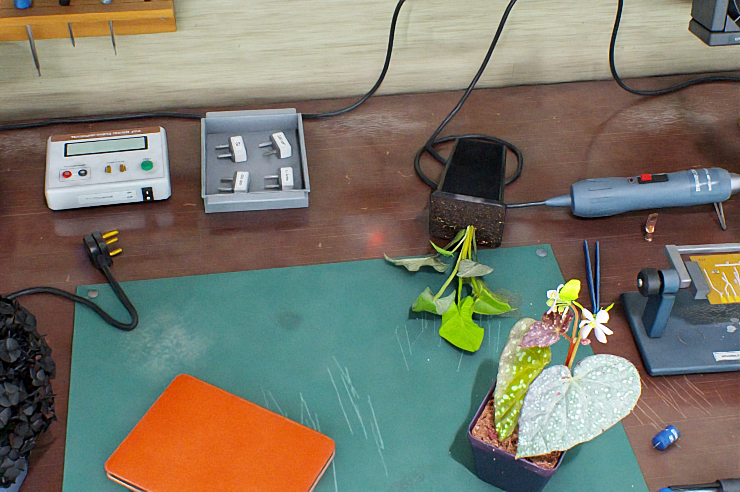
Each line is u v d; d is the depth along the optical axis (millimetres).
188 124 1406
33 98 1394
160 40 1361
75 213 1271
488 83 1497
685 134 1424
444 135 1406
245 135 1386
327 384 1090
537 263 1231
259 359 1112
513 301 1185
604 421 885
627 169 1366
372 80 1460
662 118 1449
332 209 1291
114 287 1161
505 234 1268
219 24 1358
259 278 1199
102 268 1180
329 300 1177
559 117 1444
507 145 1389
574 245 1258
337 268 1214
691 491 999
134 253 1224
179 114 1412
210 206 1271
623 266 1234
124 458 998
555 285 1205
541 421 914
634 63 1513
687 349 1123
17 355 874
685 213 1306
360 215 1285
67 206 1260
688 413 1080
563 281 1210
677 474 1026
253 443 1014
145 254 1224
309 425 1052
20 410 865
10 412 860
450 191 1193
